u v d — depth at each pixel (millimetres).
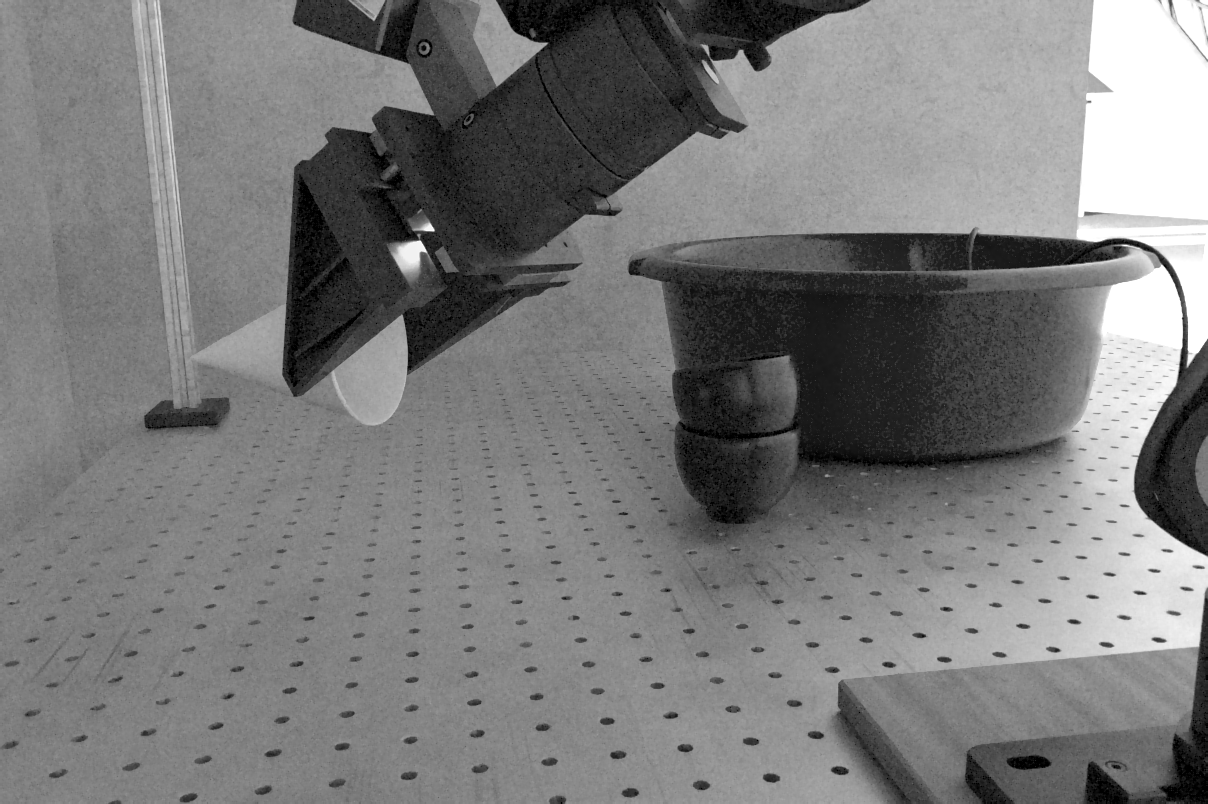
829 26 1307
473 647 493
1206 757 327
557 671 467
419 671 470
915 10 1319
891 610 522
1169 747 354
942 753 372
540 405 979
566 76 403
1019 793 331
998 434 748
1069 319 739
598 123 403
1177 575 558
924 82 1340
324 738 417
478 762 398
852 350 728
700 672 464
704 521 656
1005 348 724
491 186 423
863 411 741
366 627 516
